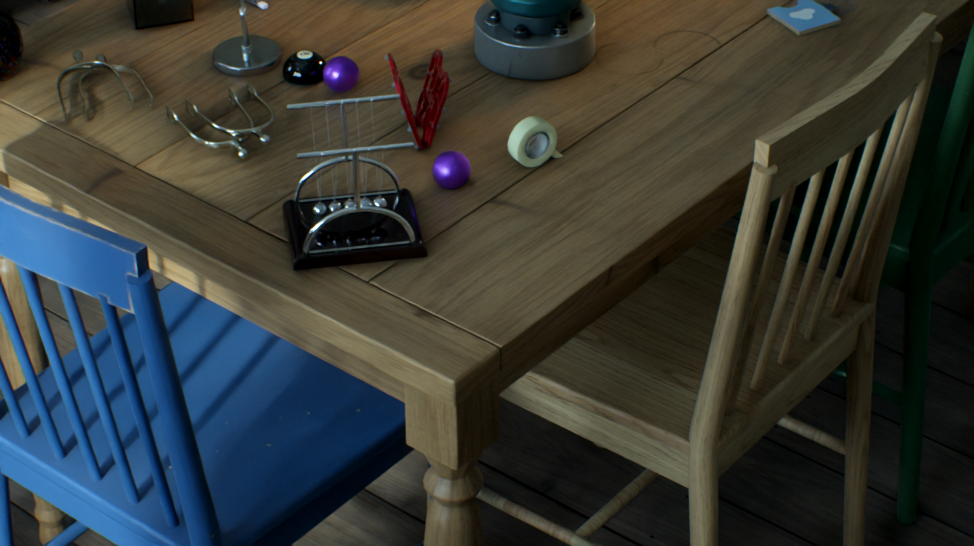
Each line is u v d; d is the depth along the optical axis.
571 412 2.602
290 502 2.397
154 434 2.491
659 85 2.574
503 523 3.050
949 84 4.086
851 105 2.314
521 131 2.390
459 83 2.575
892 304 3.490
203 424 2.507
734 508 3.077
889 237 2.657
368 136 2.474
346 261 2.256
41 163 2.424
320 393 2.557
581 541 2.712
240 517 2.373
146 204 2.355
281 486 2.418
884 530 3.038
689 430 2.505
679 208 2.354
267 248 2.286
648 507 3.079
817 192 2.363
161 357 2.122
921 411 2.945
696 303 2.712
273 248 2.286
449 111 2.521
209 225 2.321
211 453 2.464
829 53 2.645
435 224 2.325
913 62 2.435
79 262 2.106
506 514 3.066
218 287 2.420
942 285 3.536
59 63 2.616
